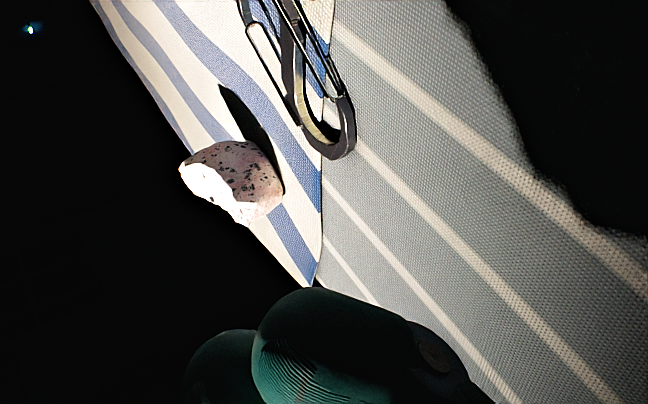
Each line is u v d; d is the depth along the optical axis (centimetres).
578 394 14.1
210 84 32.3
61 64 121.9
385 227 20.0
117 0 47.5
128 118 137.4
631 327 11.8
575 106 11.1
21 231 297.1
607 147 10.8
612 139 10.6
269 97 24.9
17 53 115.9
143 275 277.3
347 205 22.2
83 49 122.4
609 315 12.3
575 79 10.8
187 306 237.4
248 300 239.1
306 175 24.1
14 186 133.1
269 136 26.8
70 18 100.9
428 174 16.4
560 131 11.6
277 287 243.6
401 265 20.0
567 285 13.1
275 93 24.1
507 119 12.8
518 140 12.8
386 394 7.9
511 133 12.9
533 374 15.5
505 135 13.1
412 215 18.1
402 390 8.1
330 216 24.1
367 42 16.7
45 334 228.6
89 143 136.3
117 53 126.7
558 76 11.2
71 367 218.6
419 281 19.3
